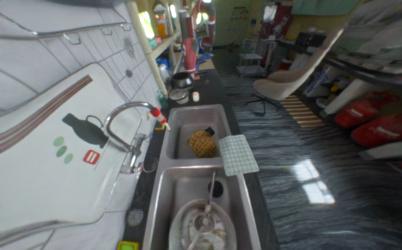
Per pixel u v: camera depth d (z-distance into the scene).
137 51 0.553
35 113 0.160
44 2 0.170
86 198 0.235
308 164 1.119
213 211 0.437
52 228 0.146
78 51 0.246
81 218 0.206
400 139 0.850
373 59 1.059
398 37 0.990
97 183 0.273
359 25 1.154
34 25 0.158
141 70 0.590
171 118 0.759
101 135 0.308
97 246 0.241
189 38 0.908
